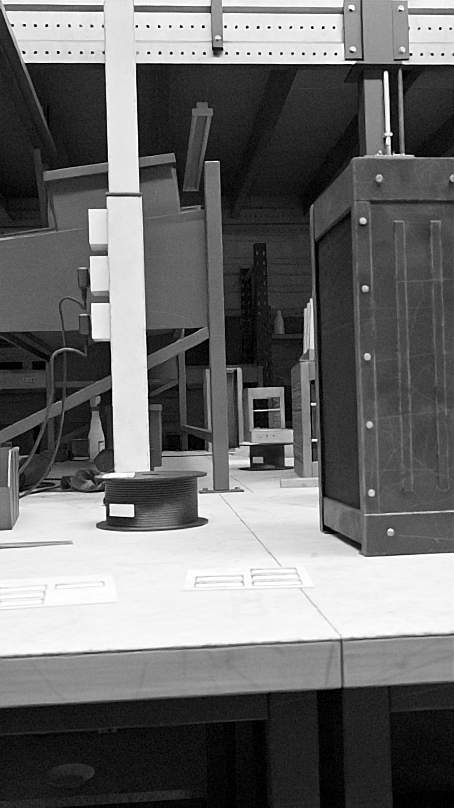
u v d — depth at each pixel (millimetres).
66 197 1894
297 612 712
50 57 3694
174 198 1913
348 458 1067
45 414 1824
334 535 1155
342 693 683
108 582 863
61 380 4196
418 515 978
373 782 683
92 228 1678
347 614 700
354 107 5301
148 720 674
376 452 973
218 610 728
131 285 1673
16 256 1834
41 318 1836
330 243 1129
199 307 1864
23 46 3685
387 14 3787
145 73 4684
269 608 730
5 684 612
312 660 630
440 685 693
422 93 5102
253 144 5584
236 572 897
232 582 840
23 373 6033
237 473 2467
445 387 985
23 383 6032
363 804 682
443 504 983
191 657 623
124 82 1682
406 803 1909
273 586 817
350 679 632
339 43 3804
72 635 658
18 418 7108
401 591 783
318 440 1192
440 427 982
